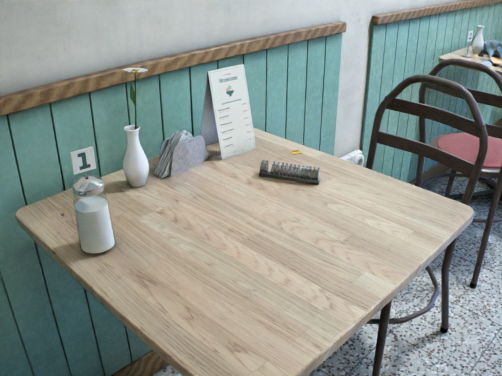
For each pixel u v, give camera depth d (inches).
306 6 60.20
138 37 44.94
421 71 87.28
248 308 29.41
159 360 60.69
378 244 35.25
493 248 84.89
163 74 47.76
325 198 41.17
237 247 35.00
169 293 30.57
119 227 37.18
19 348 45.38
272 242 35.55
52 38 39.04
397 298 73.82
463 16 93.68
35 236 36.18
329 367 62.11
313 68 64.33
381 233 36.51
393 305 72.44
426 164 102.38
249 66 55.84
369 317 29.35
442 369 61.15
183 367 25.36
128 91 45.53
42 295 45.59
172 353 26.15
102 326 52.36
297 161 47.46
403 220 38.08
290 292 30.71
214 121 49.57
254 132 53.90
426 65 88.03
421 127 76.01
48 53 39.23
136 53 45.37
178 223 37.75
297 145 50.82
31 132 39.88
